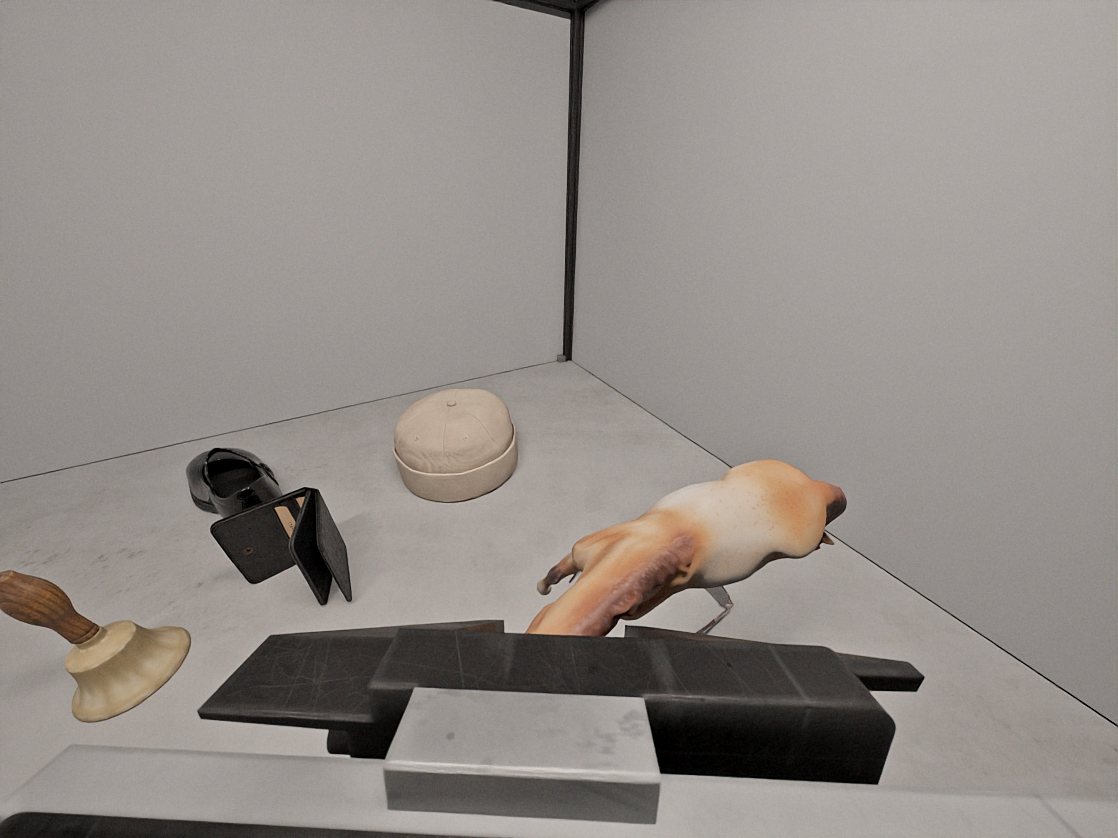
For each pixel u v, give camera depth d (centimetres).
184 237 54.3
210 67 48.0
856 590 42.2
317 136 56.1
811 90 38.7
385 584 42.6
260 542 40.8
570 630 10.9
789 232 44.1
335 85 54.4
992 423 33.4
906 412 38.7
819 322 43.8
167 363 60.3
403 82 57.9
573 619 11.2
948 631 38.3
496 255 78.3
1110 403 27.7
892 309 37.5
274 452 64.3
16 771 28.8
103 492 55.6
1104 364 27.5
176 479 58.1
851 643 37.2
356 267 66.8
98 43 43.2
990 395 33.0
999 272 30.8
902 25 32.0
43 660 35.6
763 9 40.6
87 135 45.9
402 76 57.5
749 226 48.2
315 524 41.2
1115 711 31.4
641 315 71.0
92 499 54.3
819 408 46.4
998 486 34.1
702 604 40.7
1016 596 34.9
